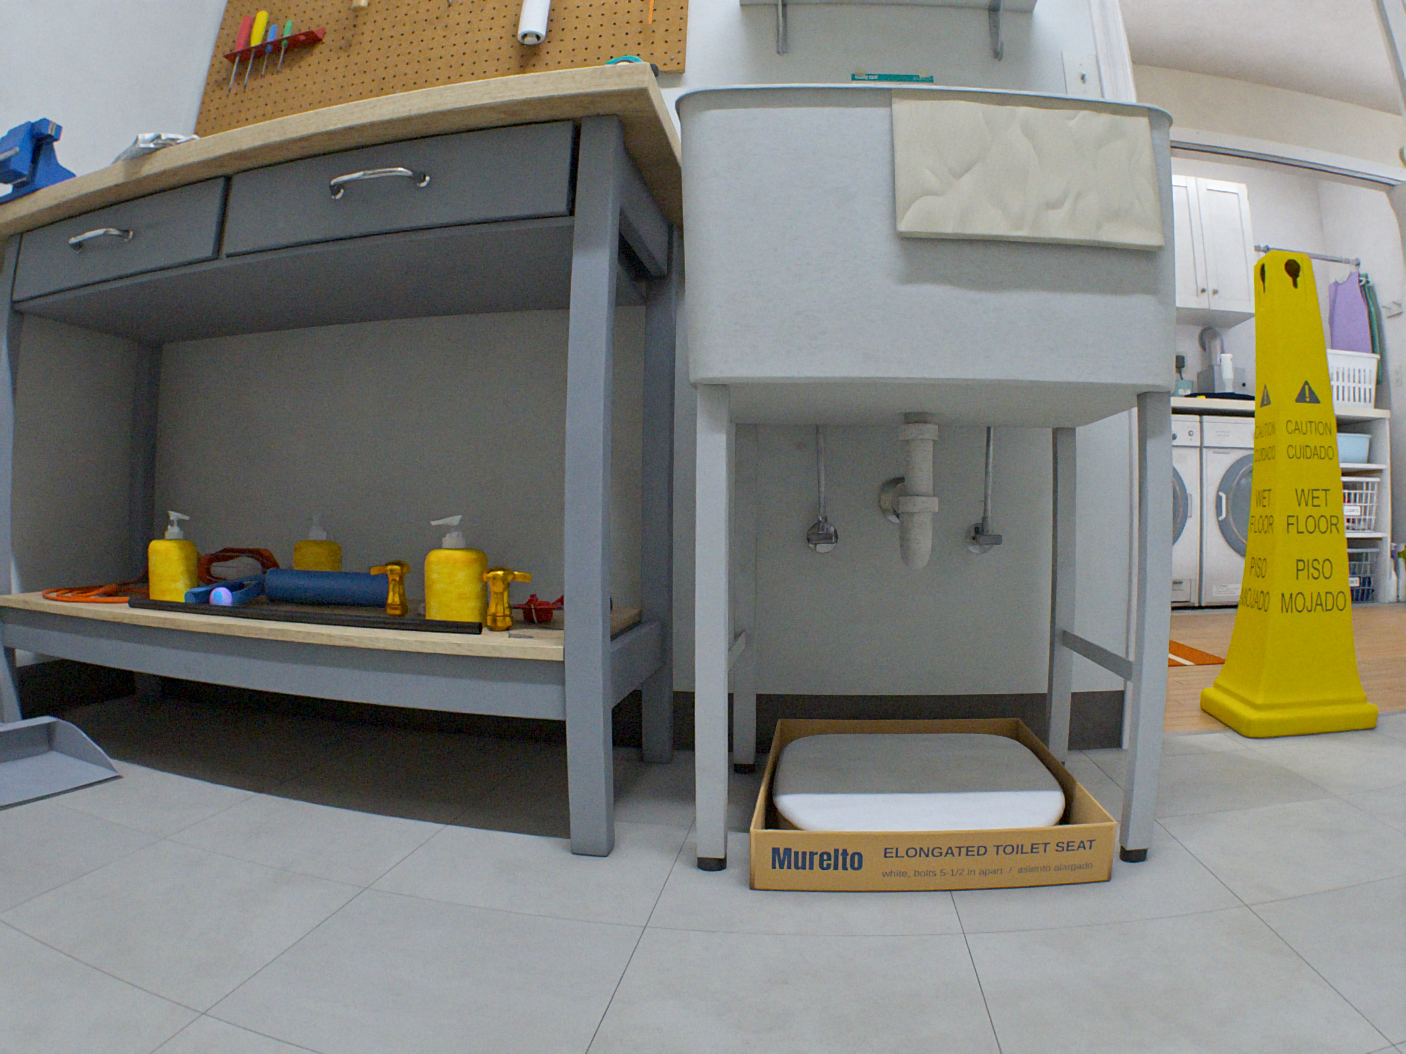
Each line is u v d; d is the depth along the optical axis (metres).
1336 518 1.430
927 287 0.904
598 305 0.972
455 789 1.182
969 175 0.887
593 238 0.973
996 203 0.886
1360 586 3.517
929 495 1.174
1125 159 0.876
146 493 1.482
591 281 0.973
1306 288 1.465
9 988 0.430
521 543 1.502
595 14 1.484
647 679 1.386
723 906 0.840
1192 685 1.922
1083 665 1.430
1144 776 0.901
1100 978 0.645
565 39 1.488
